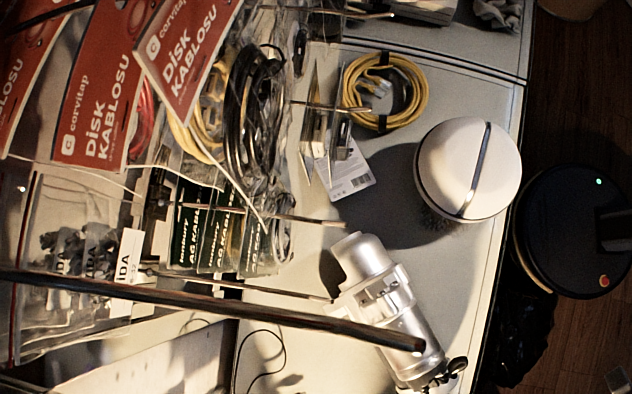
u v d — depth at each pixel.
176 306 0.097
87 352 0.229
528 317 1.377
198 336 0.542
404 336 0.094
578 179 1.320
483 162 0.474
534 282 1.535
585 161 1.560
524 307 1.386
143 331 0.313
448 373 0.555
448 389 0.568
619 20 1.413
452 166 0.471
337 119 0.342
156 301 0.096
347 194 0.558
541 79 1.474
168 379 0.453
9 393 0.151
